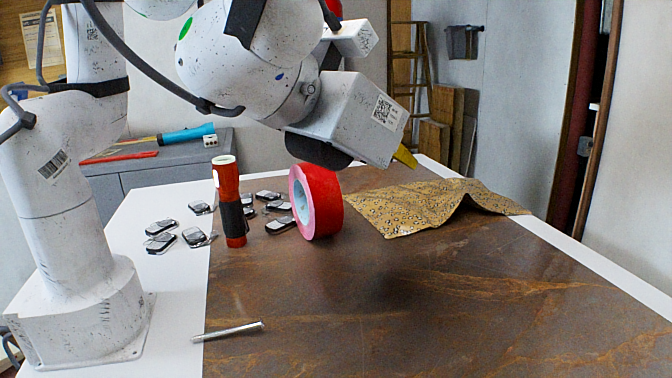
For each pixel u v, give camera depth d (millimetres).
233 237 583
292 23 234
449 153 2876
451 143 2831
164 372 354
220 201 565
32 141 290
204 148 1129
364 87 307
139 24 1225
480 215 669
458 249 562
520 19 2144
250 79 266
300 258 557
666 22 437
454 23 2871
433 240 592
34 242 321
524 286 463
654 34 459
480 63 2626
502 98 2444
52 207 315
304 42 247
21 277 1425
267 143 1500
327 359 369
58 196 317
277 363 365
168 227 655
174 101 1352
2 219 1322
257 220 688
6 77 1141
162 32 1256
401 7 3942
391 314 431
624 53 515
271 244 601
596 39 1693
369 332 404
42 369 339
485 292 458
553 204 2161
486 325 402
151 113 1346
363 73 1493
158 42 1264
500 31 2349
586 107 1826
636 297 419
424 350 374
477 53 2641
